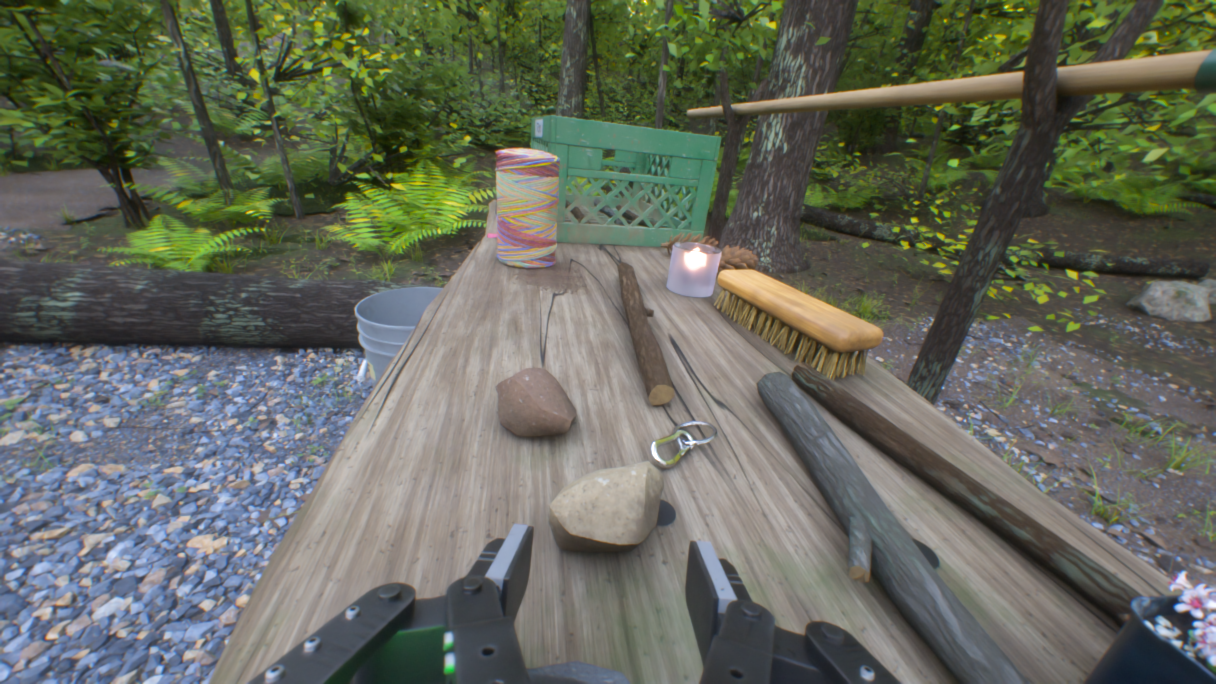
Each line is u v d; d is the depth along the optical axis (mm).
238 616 753
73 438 1090
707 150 752
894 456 286
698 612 132
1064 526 250
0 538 835
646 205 1100
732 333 462
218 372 1409
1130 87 350
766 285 465
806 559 210
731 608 111
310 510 205
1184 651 135
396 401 289
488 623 89
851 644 102
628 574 192
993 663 152
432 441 257
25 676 649
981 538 234
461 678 75
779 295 437
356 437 253
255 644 152
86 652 690
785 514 235
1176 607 141
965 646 158
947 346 496
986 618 192
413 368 329
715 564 135
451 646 85
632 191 1139
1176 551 1147
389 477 228
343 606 167
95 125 2220
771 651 96
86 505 926
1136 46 7608
